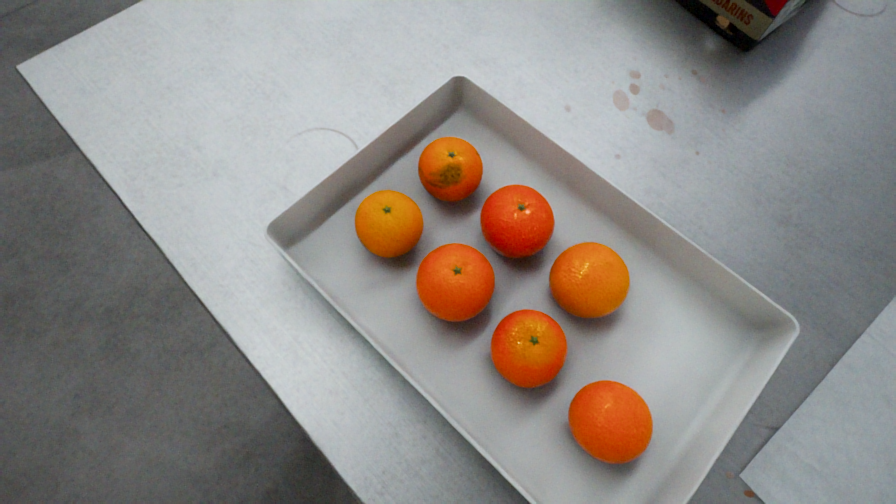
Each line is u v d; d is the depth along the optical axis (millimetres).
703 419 394
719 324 429
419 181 478
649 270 448
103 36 546
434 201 470
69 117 500
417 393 401
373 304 427
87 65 528
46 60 529
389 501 368
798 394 409
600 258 394
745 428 397
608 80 541
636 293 438
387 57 545
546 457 381
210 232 453
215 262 441
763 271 454
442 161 432
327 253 445
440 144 441
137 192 468
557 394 401
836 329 433
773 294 445
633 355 416
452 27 567
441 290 383
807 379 415
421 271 396
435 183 436
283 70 534
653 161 500
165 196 467
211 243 449
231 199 468
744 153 507
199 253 445
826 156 509
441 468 379
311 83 527
